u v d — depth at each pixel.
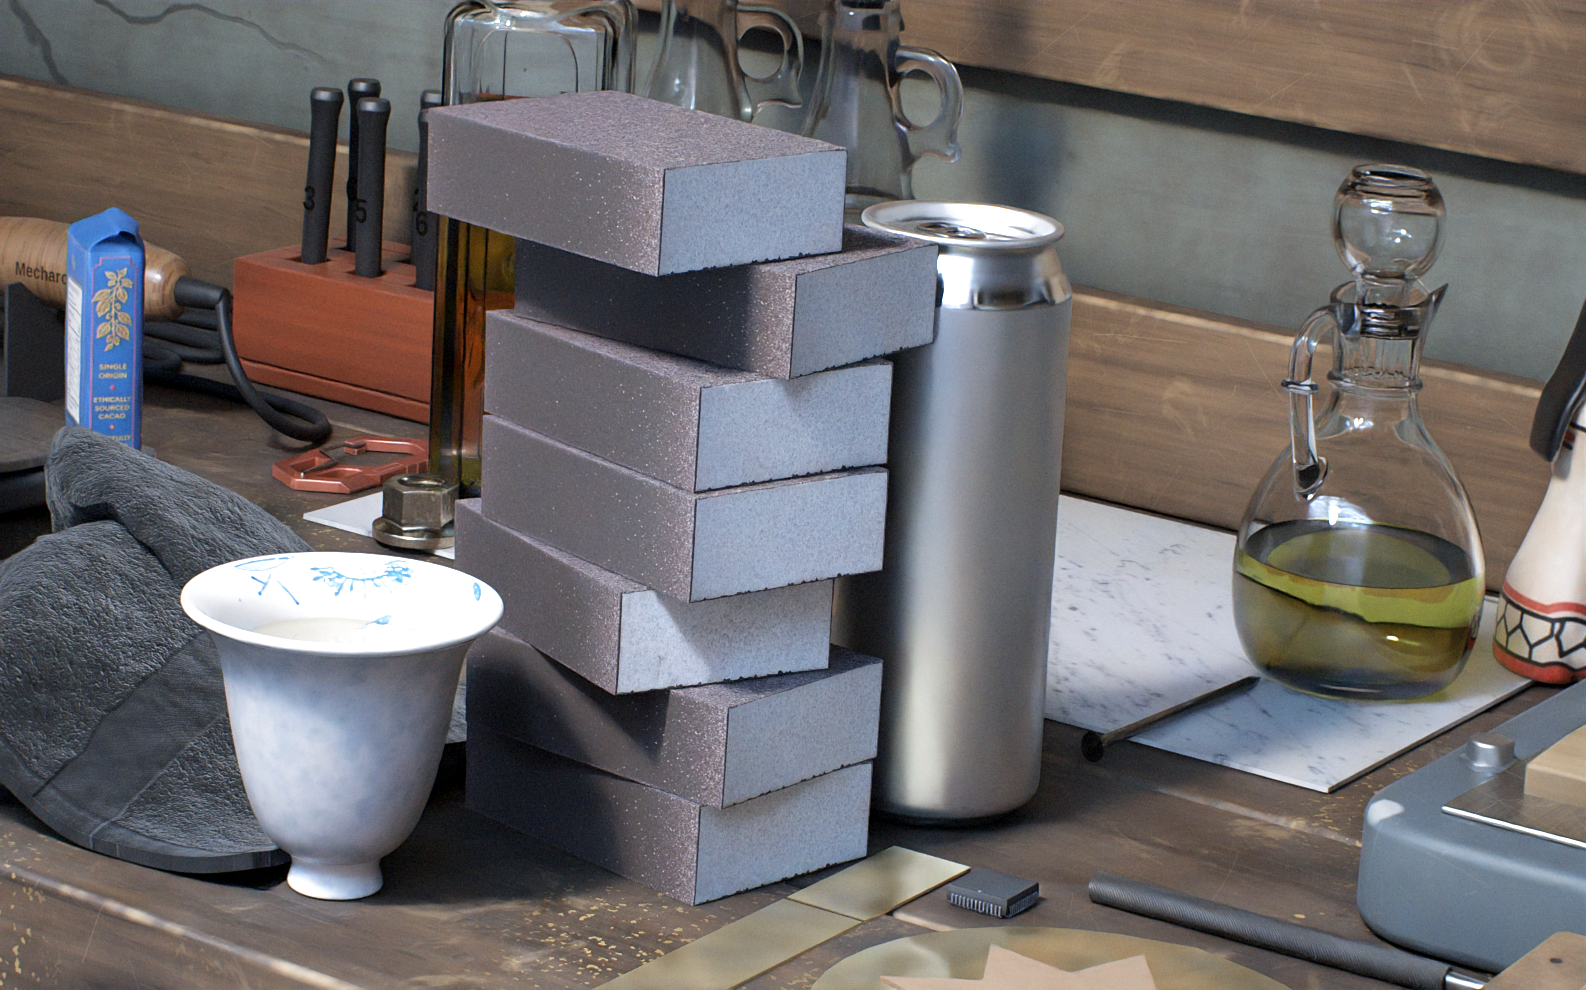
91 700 1.178
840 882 1.166
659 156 1.105
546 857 1.172
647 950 1.108
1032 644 1.211
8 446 1.479
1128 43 1.560
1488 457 1.493
